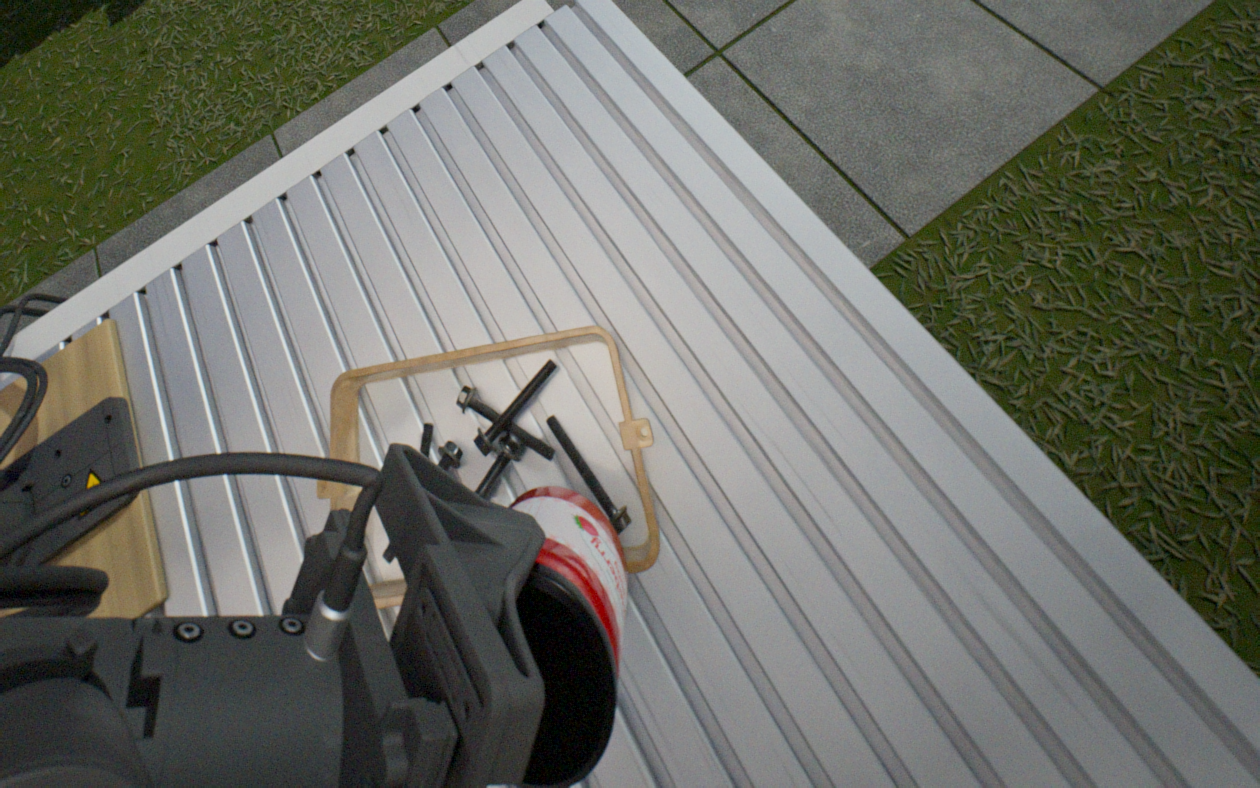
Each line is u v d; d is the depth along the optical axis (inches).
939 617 12.96
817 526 14.11
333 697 6.79
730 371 15.94
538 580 9.52
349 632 7.16
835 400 15.17
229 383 18.55
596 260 18.04
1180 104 47.18
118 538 16.75
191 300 20.21
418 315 18.35
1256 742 11.30
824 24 56.60
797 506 14.68
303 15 71.07
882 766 12.15
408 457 9.63
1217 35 48.96
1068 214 45.17
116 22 77.57
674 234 17.93
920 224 46.78
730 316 16.57
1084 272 43.23
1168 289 41.76
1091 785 11.54
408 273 19.51
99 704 4.98
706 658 13.40
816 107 52.94
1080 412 39.47
